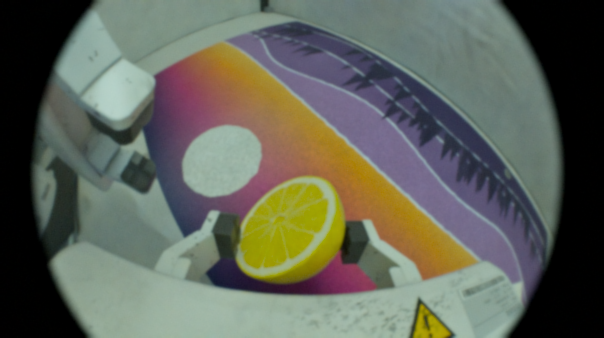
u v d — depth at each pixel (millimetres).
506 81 206
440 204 222
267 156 248
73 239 149
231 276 175
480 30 191
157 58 429
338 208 77
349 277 179
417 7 271
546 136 161
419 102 333
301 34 465
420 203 223
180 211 205
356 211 216
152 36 419
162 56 433
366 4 366
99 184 87
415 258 187
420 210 218
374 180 237
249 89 318
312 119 284
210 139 260
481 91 279
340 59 391
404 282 57
